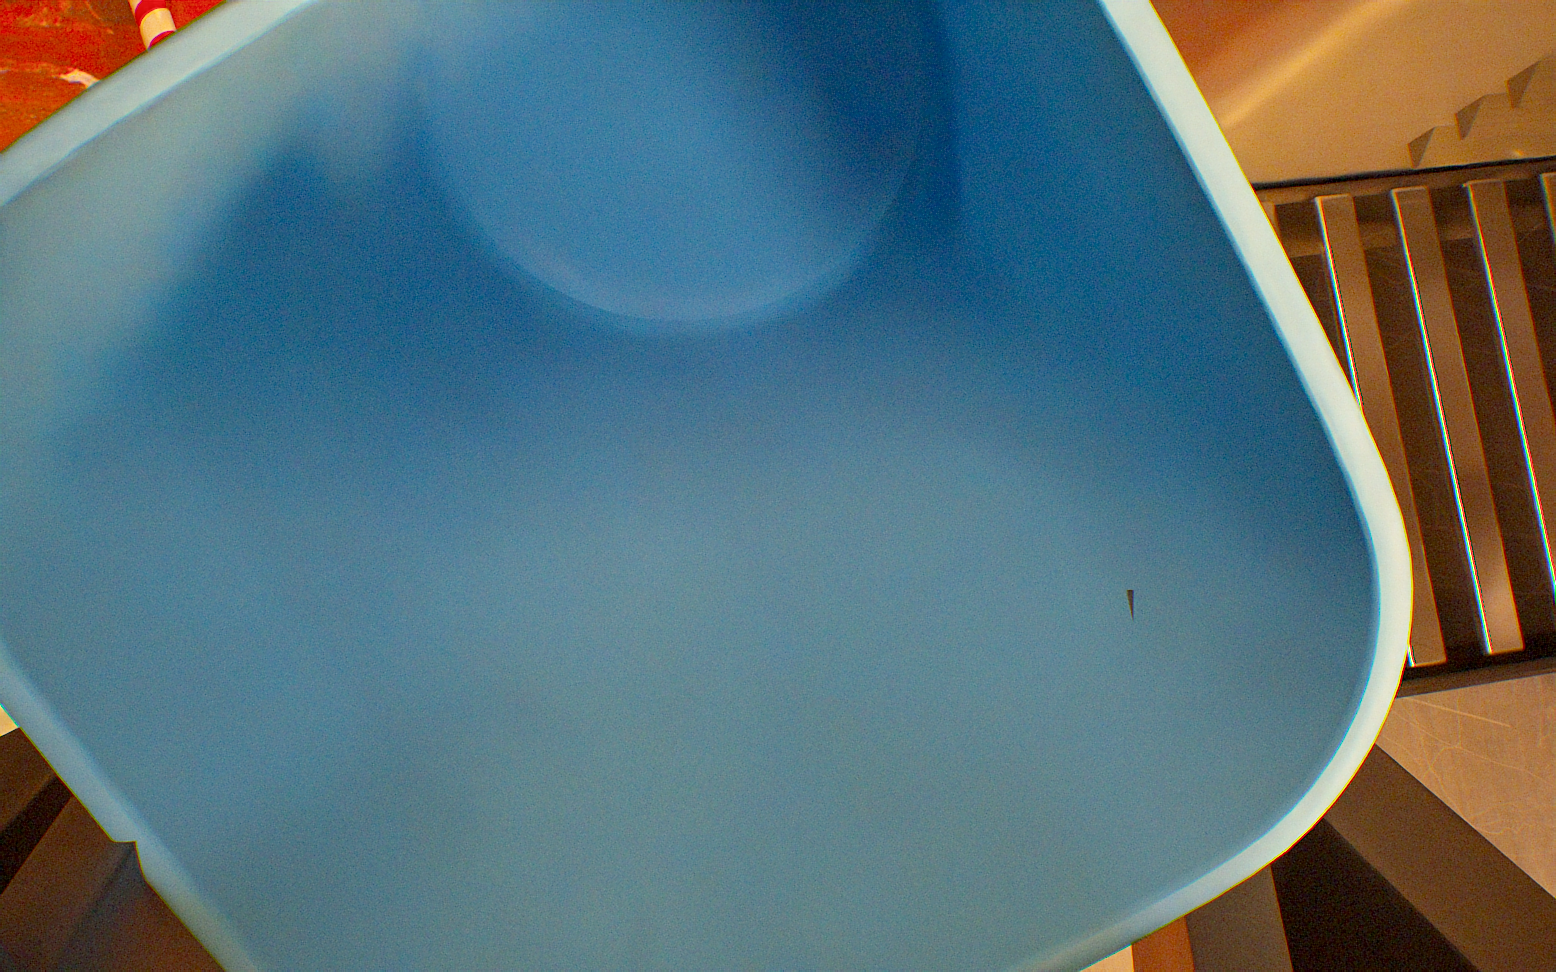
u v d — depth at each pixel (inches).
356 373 6.28
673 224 7.82
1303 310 3.95
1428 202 16.37
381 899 4.96
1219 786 4.58
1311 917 4.98
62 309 4.62
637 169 7.74
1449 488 16.05
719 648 6.15
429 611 5.92
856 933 4.87
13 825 4.62
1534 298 17.72
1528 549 17.31
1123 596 5.28
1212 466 5.06
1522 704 17.89
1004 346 6.52
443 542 6.21
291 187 6.20
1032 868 4.74
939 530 6.09
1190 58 14.68
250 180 5.82
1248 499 4.85
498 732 5.72
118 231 4.86
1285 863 4.97
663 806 5.58
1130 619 5.20
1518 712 17.87
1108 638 5.21
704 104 7.66
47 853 4.29
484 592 6.19
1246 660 4.72
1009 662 5.40
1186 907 4.45
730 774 5.62
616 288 7.91
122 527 4.74
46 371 4.57
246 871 4.57
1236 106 14.52
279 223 6.09
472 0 7.49
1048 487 5.86
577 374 7.52
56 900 4.10
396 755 5.36
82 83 16.16
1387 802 4.75
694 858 5.38
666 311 7.93
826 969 4.82
